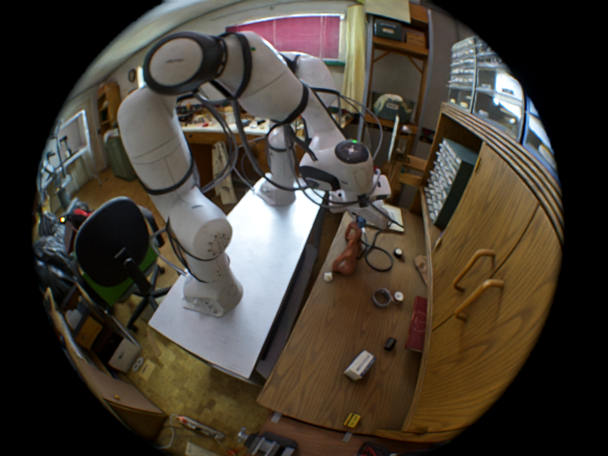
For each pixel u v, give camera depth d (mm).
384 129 1511
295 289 1283
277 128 782
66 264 671
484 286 209
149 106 219
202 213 363
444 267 442
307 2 927
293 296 1244
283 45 1273
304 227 916
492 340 163
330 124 460
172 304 602
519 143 187
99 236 559
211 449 536
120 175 2683
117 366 718
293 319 1139
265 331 567
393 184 1027
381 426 332
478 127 340
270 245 831
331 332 576
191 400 789
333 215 2091
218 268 506
